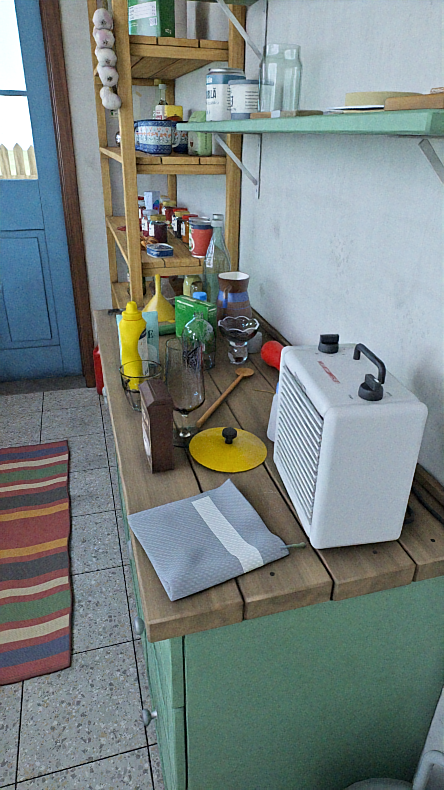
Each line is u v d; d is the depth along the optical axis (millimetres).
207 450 893
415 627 761
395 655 780
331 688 771
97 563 1761
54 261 2763
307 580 657
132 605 1608
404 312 861
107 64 1343
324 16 1009
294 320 1314
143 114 2434
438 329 783
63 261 2775
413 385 859
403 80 800
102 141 2379
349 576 663
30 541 1839
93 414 2683
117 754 1224
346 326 1057
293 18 1138
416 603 735
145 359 1110
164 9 1463
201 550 692
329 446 614
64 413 2687
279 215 1335
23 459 2294
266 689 726
